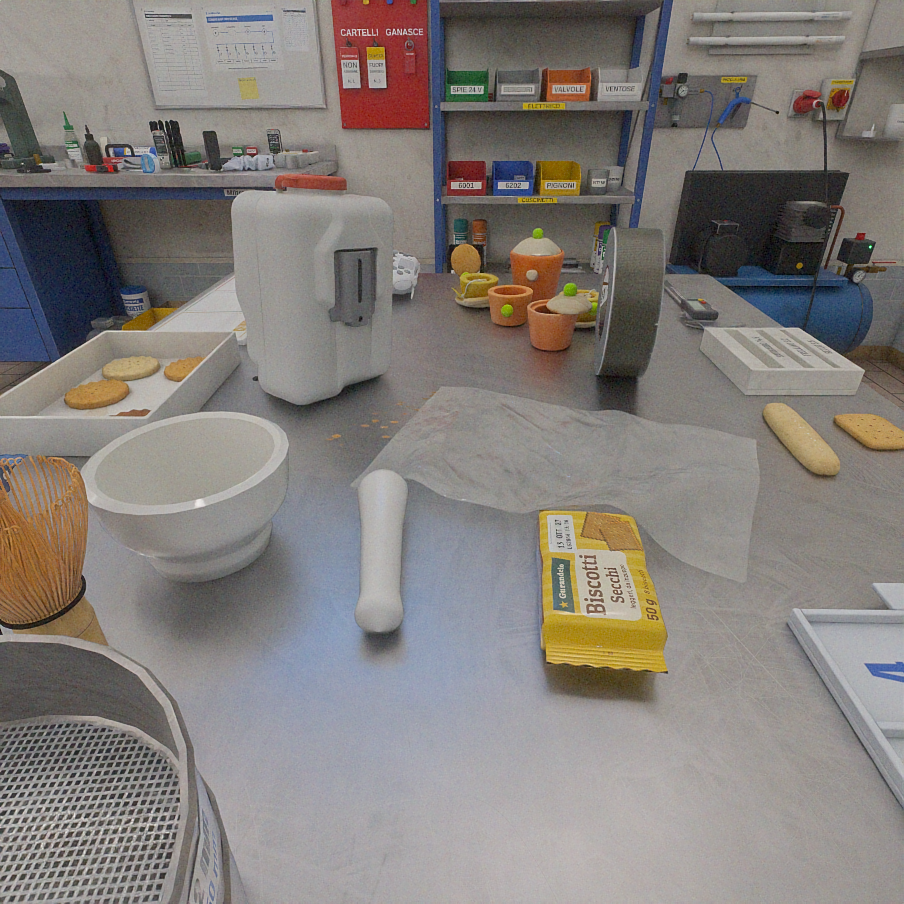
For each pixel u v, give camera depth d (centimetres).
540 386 56.4
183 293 281.3
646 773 23.5
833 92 224.9
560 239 263.2
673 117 232.7
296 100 237.4
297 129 243.8
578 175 220.3
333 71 232.8
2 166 215.6
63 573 23.4
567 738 24.8
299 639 29.5
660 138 241.1
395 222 261.7
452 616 30.8
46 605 23.8
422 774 23.5
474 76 220.7
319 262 46.1
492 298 70.7
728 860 20.8
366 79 232.1
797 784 23.1
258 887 20.1
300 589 32.6
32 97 241.0
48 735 19.9
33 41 230.9
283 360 49.2
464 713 25.9
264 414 51.4
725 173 234.1
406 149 246.4
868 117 234.8
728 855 20.9
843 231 257.4
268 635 29.7
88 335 236.6
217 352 55.9
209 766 23.8
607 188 231.3
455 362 61.9
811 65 226.5
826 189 222.3
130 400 53.1
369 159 248.8
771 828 21.7
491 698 26.5
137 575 33.6
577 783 23.2
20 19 227.3
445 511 38.9
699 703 26.2
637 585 29.1
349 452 45.6
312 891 20.0
